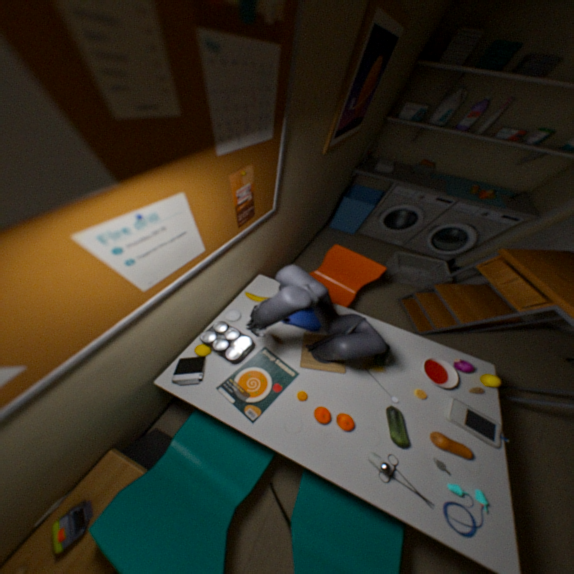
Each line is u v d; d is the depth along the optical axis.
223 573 0.515
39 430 0.411
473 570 0.936
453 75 1.523
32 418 0.377
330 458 0.644
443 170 2.055
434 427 0.728
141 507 0.566
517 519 1.060
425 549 0.963
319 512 0.734
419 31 1.043
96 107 0.198
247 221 0.624
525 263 1.054
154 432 1.096
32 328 0.270
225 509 0.684
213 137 0.336
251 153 0.446
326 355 0.721
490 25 1.295
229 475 0.772
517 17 1.238
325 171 1.096
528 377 1.577
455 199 1.811
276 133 0.481
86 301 0.315
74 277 0.277
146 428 1.080
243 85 0.325
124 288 0.365
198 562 0.514
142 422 0.965
